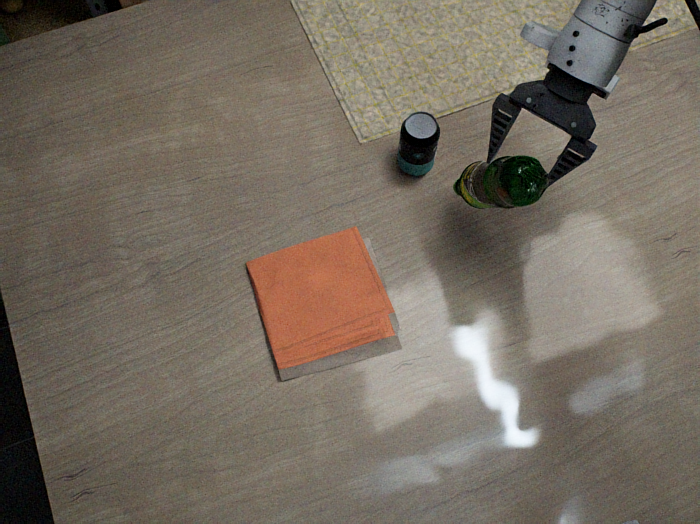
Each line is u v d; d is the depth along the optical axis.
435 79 1.184
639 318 1.022
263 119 1.159
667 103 1.168
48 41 1.224
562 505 0.922
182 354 1.004
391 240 1.072
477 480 0.935
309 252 1.053
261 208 1.095
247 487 0.932
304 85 1.185
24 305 1.034
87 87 1.186
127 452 0.951
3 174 1.120
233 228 1.081
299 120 1.158
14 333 1.017
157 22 1.239
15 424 1.735
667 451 0.948
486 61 1.199
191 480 0.936
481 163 0.915
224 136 1.146
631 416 0.967
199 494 0.929
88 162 1.128
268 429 0.962
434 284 1.044
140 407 0.974
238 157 1.131
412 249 1.066
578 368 0.993
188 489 0.932
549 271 1.051
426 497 0.926
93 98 1.177
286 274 1.041
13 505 1.660
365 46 1.212
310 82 1.188
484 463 0.943
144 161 1.129
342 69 1.193
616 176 1.114
